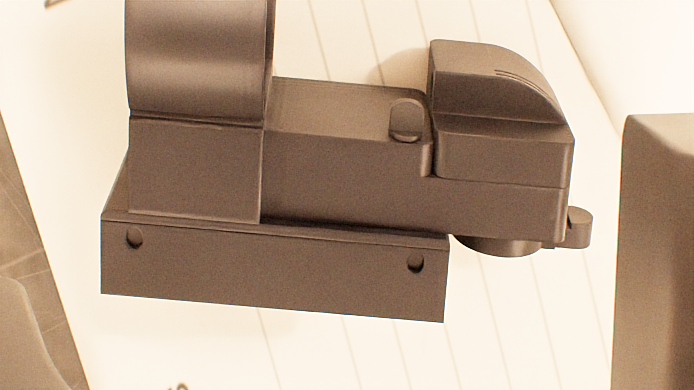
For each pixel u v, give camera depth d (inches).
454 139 7.85
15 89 9.06
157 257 8.00
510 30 8.84
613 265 9.21
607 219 9.13
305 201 7.97
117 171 9.17
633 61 8.86
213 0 7.32
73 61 9.00
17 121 9.11
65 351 9.51
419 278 8.05
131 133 7.73
